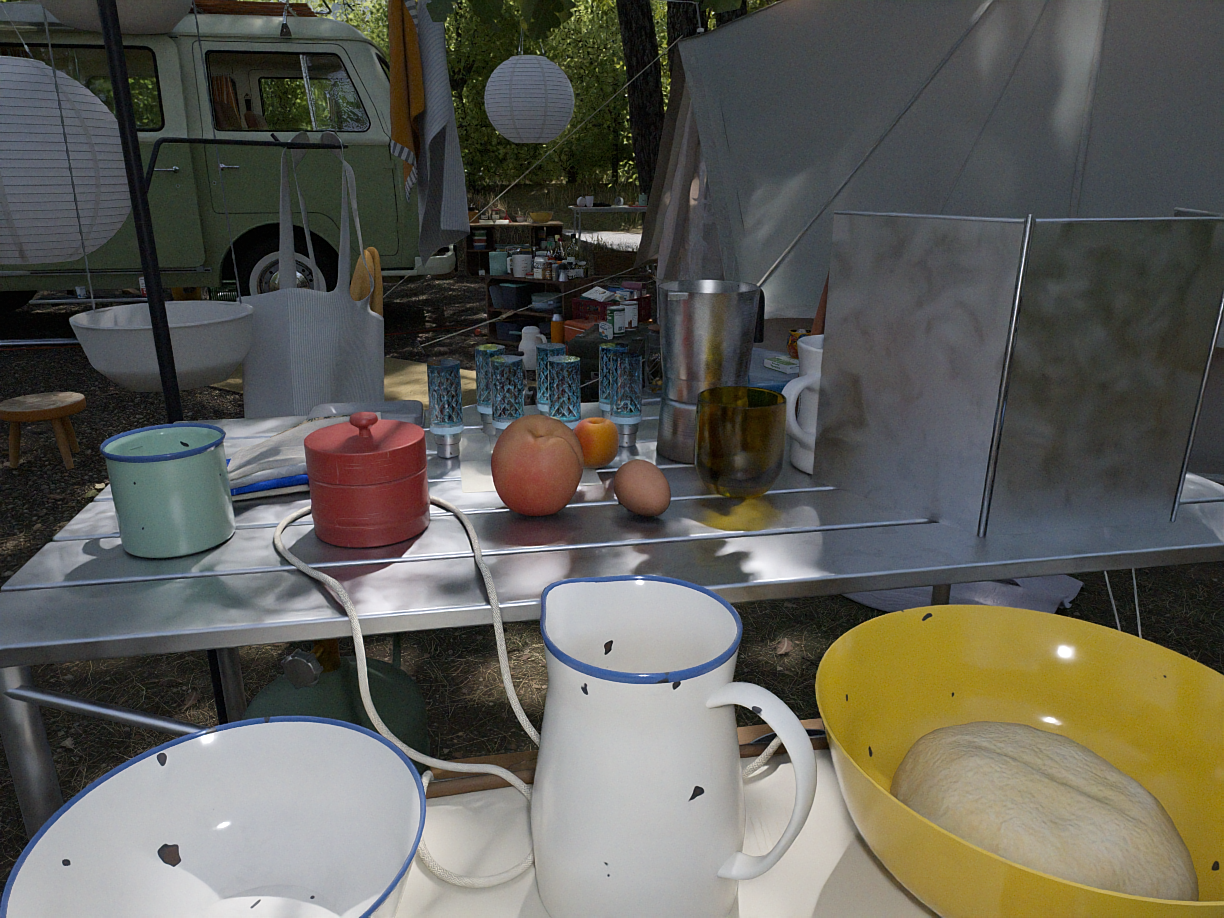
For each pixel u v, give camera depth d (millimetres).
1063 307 621
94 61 6256
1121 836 416
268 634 544
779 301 3281
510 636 2047
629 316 3539
